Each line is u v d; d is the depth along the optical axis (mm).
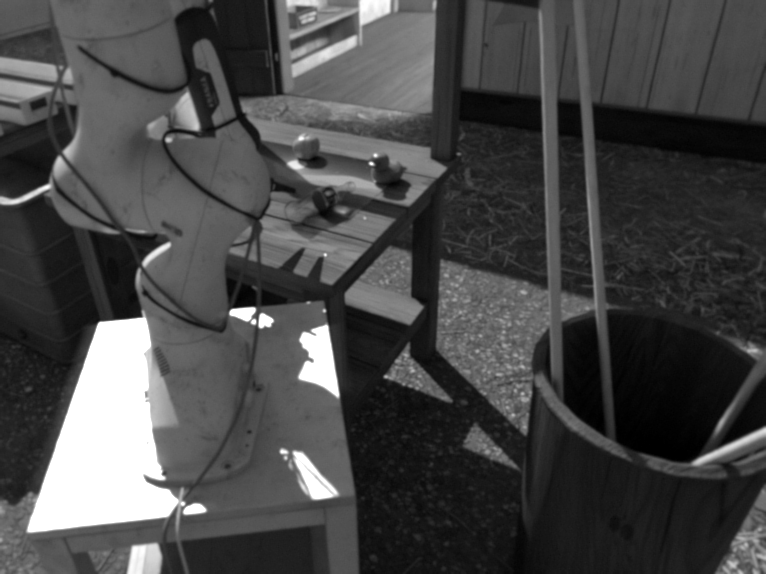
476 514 1343
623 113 2919
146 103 601
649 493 819
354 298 1686
